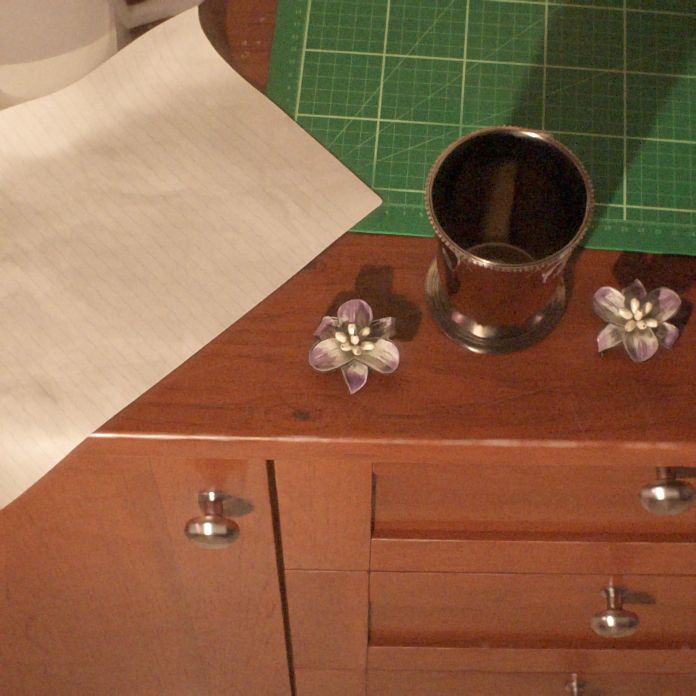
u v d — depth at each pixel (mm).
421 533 1176
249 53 1115
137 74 1085
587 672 1424
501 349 1010
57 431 993
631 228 1049
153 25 1126
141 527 1187
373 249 1047
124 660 1450
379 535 1175
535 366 1010
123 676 1490
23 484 988
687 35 1116
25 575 1277
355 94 1096
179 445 999
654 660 1394
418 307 1028
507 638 1374
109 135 1085
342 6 1129
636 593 1256
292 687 1512
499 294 951
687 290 1032
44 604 1332
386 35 1117
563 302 1024
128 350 1015
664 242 1044
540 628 1352
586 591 1254
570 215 965
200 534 1090
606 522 1159
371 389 1004
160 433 992
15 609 1345
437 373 1008
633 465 1009
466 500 1131
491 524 1166
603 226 1050
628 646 1374
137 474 1088
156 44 1075
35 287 1035
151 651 1426
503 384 1004
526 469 1066
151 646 1415
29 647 1428
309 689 1481
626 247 1043
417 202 1058
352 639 1359
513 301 960
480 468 1067
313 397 1002
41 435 992
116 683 1509
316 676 1447
